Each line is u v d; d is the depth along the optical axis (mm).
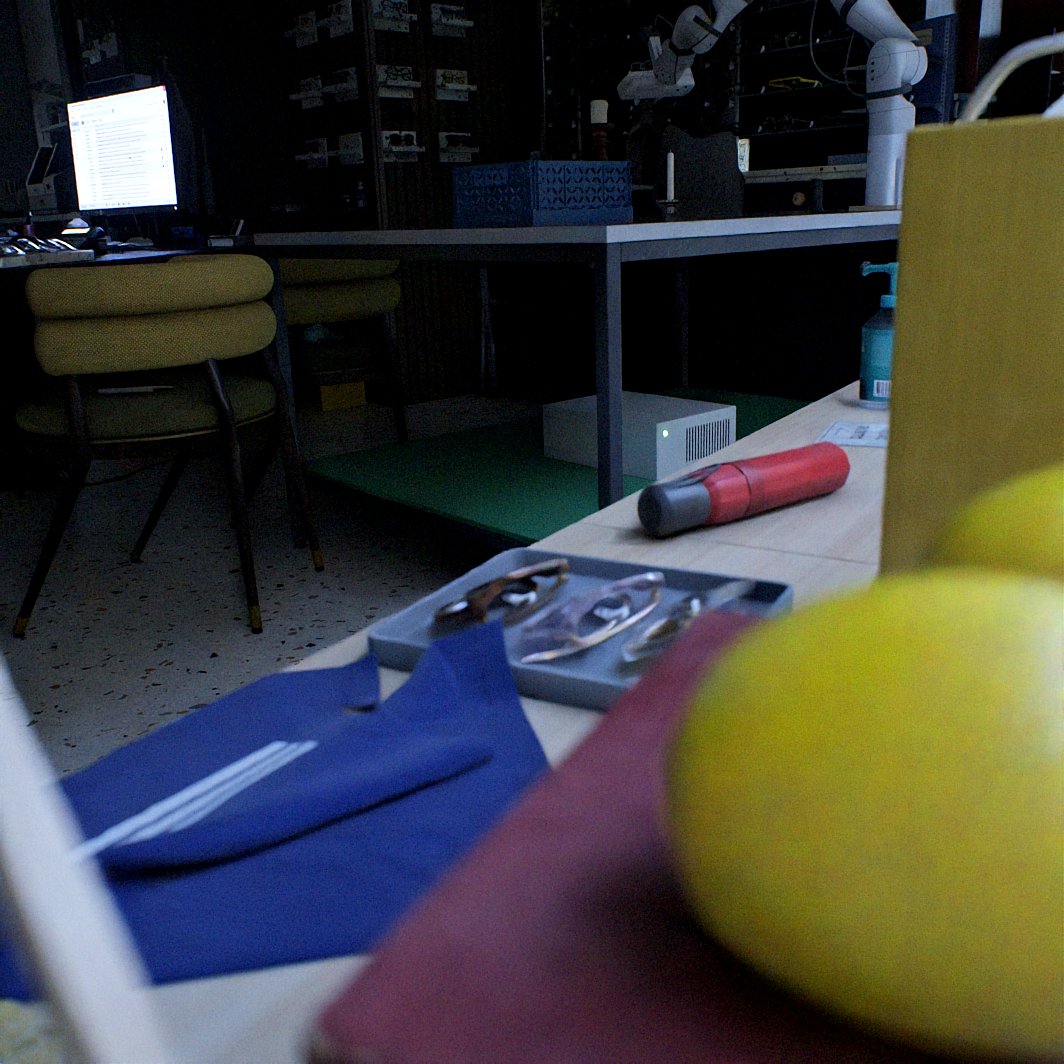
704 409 2510
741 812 126
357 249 2260
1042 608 121
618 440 1813
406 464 2661
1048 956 105
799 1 3701
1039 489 189
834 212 2273
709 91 3895
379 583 2494
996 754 109
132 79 3361
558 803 192
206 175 5612
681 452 2442
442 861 463
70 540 2936
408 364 4781
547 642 692
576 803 191
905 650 121
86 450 2064
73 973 107
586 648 680
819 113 3732
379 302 2938
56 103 7496
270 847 478
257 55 5039
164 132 3309
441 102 4629
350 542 2819
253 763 552
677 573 772
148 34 5378
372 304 2915
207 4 5326
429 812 501
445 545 2762
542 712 603
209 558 2730
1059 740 107
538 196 2236
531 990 146
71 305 1958
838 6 2294
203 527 3012
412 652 655
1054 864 104
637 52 4319
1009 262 425
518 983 147
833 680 124
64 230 2833
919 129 435
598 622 722
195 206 5566
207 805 511
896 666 120
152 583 2556
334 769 523
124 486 3525
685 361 3625
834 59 3644
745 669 135
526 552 831
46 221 6902
